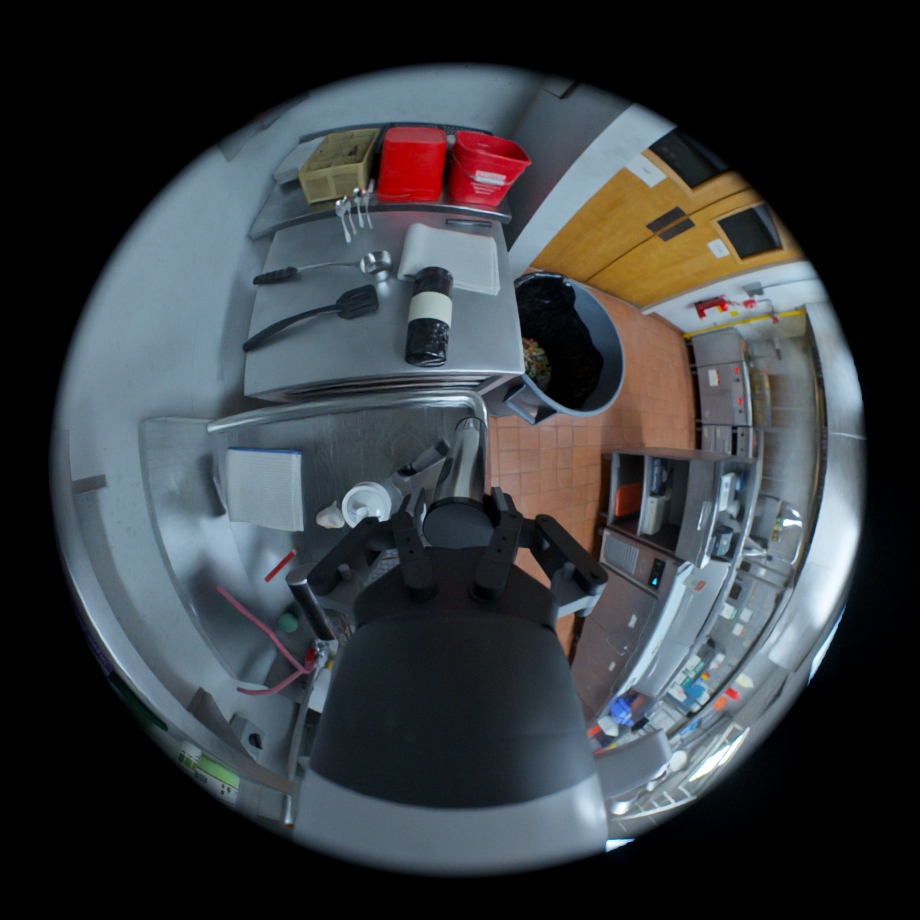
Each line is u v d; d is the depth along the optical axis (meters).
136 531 0.147
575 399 0.900
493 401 1.073
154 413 0.209
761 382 1.133
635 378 1.776
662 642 1.052
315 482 0.505
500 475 1.568
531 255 0.770
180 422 0.279
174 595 0.208
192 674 0.148
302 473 0.494
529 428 1.571
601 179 0.254
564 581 0.092
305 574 0.467
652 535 1.323
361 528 0.122
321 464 0.503
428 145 0.202
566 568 0.091
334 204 0.357
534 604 0.076
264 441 0.459
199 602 0.260
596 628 1.606
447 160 0.333
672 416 1.993
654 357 1.830
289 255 0.330
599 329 0.769
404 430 0.539
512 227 0.666
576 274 1.401
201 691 0.140
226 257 0.282
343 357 0.417
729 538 0.712
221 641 0.277
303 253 0.340
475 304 0.460
